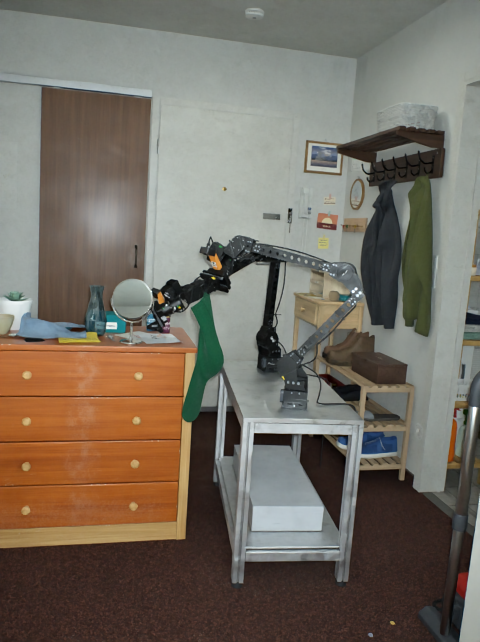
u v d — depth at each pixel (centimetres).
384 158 347.9
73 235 364.3
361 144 329.7
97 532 229.6
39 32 345.3
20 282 365.4
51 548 224.4
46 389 216.1
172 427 229.3
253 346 403.6
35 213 361.0
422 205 289.9
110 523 229.9
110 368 220.2
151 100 365.6
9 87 346.5
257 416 199.8
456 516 175.9
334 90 390.6
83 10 333.4
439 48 292.5
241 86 376.6
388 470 323.3
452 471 327.7
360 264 348.4
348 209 397.6
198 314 207.5
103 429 223.3
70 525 226.4
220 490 258.4
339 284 383.4
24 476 219.4
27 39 344.5
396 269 319.0
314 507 219.4
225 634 182.9
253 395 225.2
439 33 292.8
